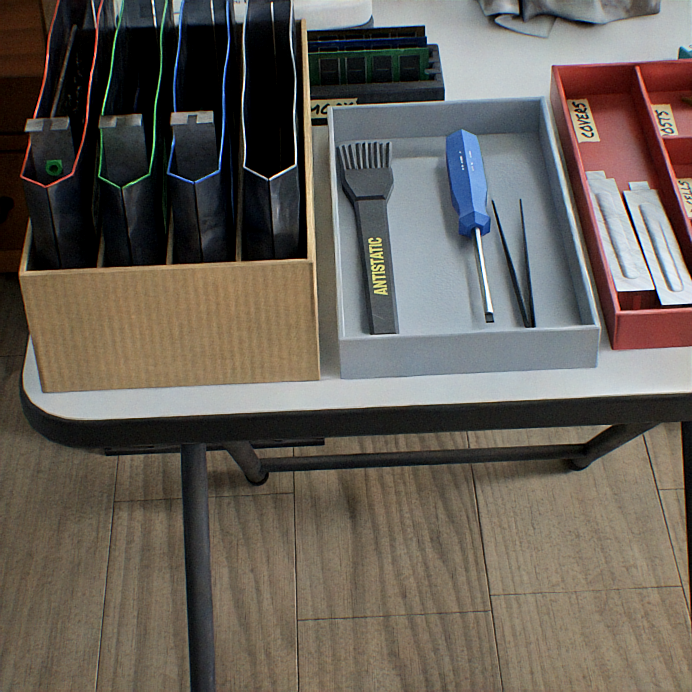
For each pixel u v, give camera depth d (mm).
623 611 1530
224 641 1517
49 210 728
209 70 919
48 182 755
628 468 1673
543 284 834
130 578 1580
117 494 1667
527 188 899
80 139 862
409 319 816
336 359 800
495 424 781
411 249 860
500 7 1029
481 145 933
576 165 881
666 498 1640
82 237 748
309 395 780
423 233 870
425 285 836
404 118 933
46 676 1493
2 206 1823
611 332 796
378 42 957
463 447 1704
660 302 820
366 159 912
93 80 801
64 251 745
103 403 781
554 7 1038
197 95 921
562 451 1552
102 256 760
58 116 796
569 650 1497
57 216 732
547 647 1501
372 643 1510
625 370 787
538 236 865
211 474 1685
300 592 1560
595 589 1552
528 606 1538
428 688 1469
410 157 926
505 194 895
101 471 1693
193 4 889
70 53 843
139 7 892
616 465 1677
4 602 1562
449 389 781
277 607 1547
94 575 1584
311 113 954
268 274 746
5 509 1656
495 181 905
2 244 1869
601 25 1039
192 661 1215
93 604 1557
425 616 1533
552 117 959
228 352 774
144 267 743
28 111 1760
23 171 731
